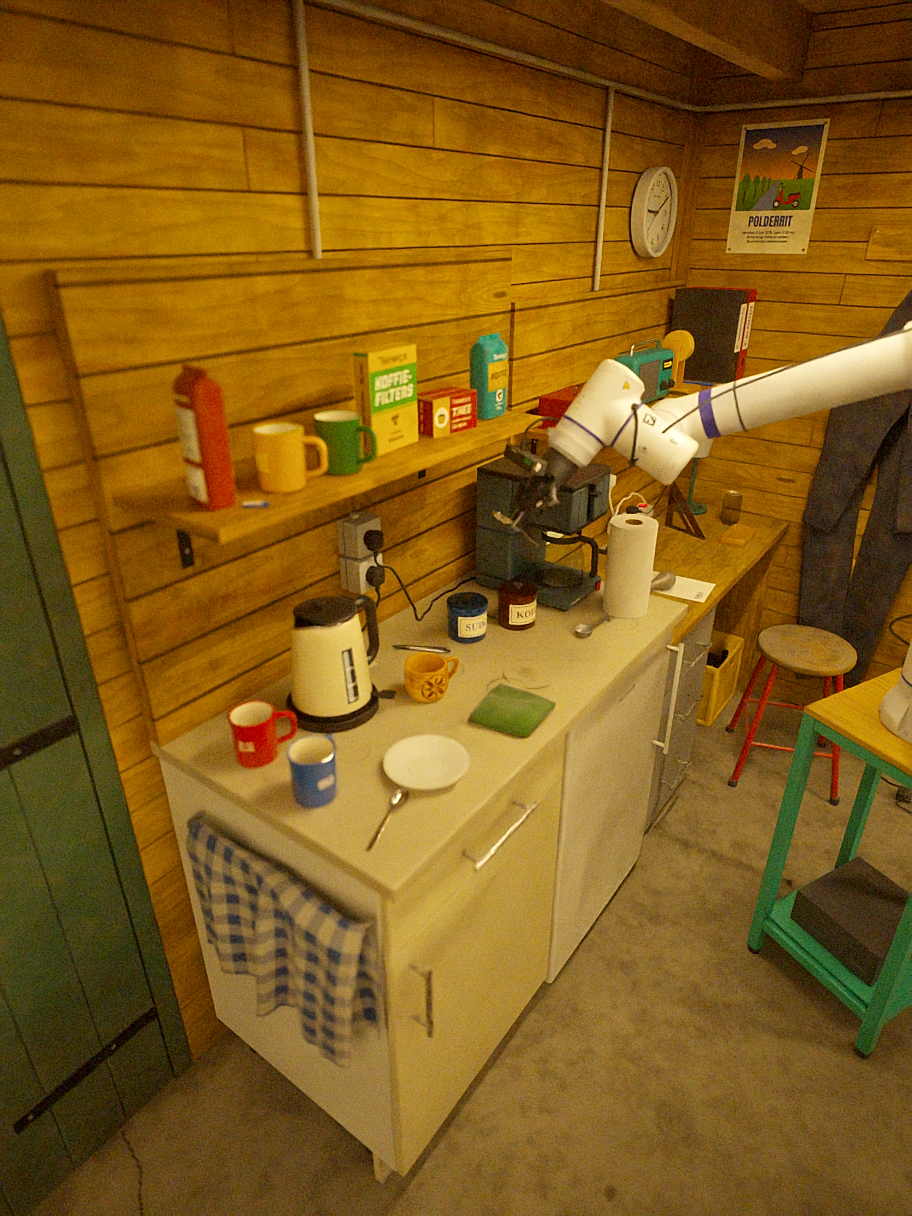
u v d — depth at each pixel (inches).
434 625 71.33
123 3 41.36
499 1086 68.11
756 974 78.36
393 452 55.15
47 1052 56.11
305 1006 49.35
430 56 60.35
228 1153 63.13
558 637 69.34
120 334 44.08
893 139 89.27
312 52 51.62
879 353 52.90
